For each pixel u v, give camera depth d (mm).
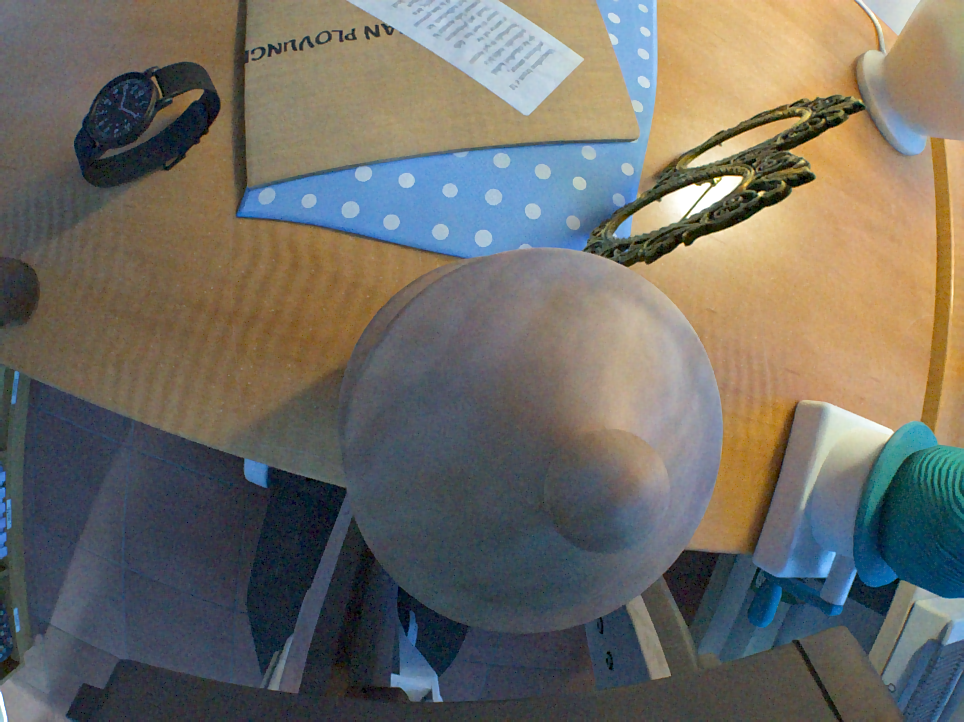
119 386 180
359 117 192
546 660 1026
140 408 183
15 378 691
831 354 253
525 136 206
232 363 192
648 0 221
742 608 895
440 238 205
